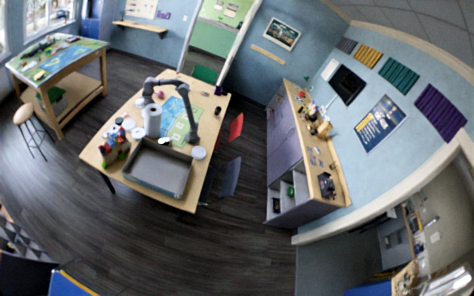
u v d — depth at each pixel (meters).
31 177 0.724
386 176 0.975
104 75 1.713
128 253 1.014
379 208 0.911
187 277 1.107
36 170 0.813
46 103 0.809
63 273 0.334
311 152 1.591
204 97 1.677
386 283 0.860
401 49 0.915
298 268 1.535
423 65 0.648
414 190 0.683
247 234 1.651
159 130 1.091
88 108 1.688
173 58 2.976
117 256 0.939
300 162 1.639
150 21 2.361
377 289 0.919
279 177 1.893
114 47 2.730
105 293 0.628
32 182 0.712
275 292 1.247
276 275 1.403
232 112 3.027
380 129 1.167
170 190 0.914
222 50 4.420
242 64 2.956
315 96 2.624
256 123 3.123
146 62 3.012
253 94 3.405
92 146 0.813
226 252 1.426
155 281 0.956
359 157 1.367
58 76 0.865
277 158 2.123
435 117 0.542
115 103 1.984
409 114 0.847
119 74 2.410
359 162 1.346
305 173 1.763
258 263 1.451
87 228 0.930
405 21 0.600
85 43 1.234
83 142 1.398
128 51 2.837
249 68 2.998
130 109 1.155
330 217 1.431
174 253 1.219
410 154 0.781
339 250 1.911
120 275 0.834
